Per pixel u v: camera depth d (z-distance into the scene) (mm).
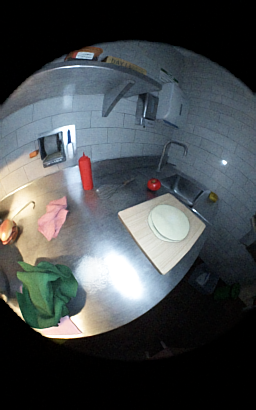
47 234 229
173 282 182
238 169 374
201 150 585
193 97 340
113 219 333
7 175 157
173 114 418
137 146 611
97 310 106
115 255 238
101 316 93
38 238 206
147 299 146
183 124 545
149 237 274
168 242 265
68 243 233
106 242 264
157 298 148
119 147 538
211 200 513
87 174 383
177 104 363
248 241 292
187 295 598
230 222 530
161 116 449
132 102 350
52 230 241
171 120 479
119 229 306
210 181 624
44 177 328
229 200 513
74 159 414
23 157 200
